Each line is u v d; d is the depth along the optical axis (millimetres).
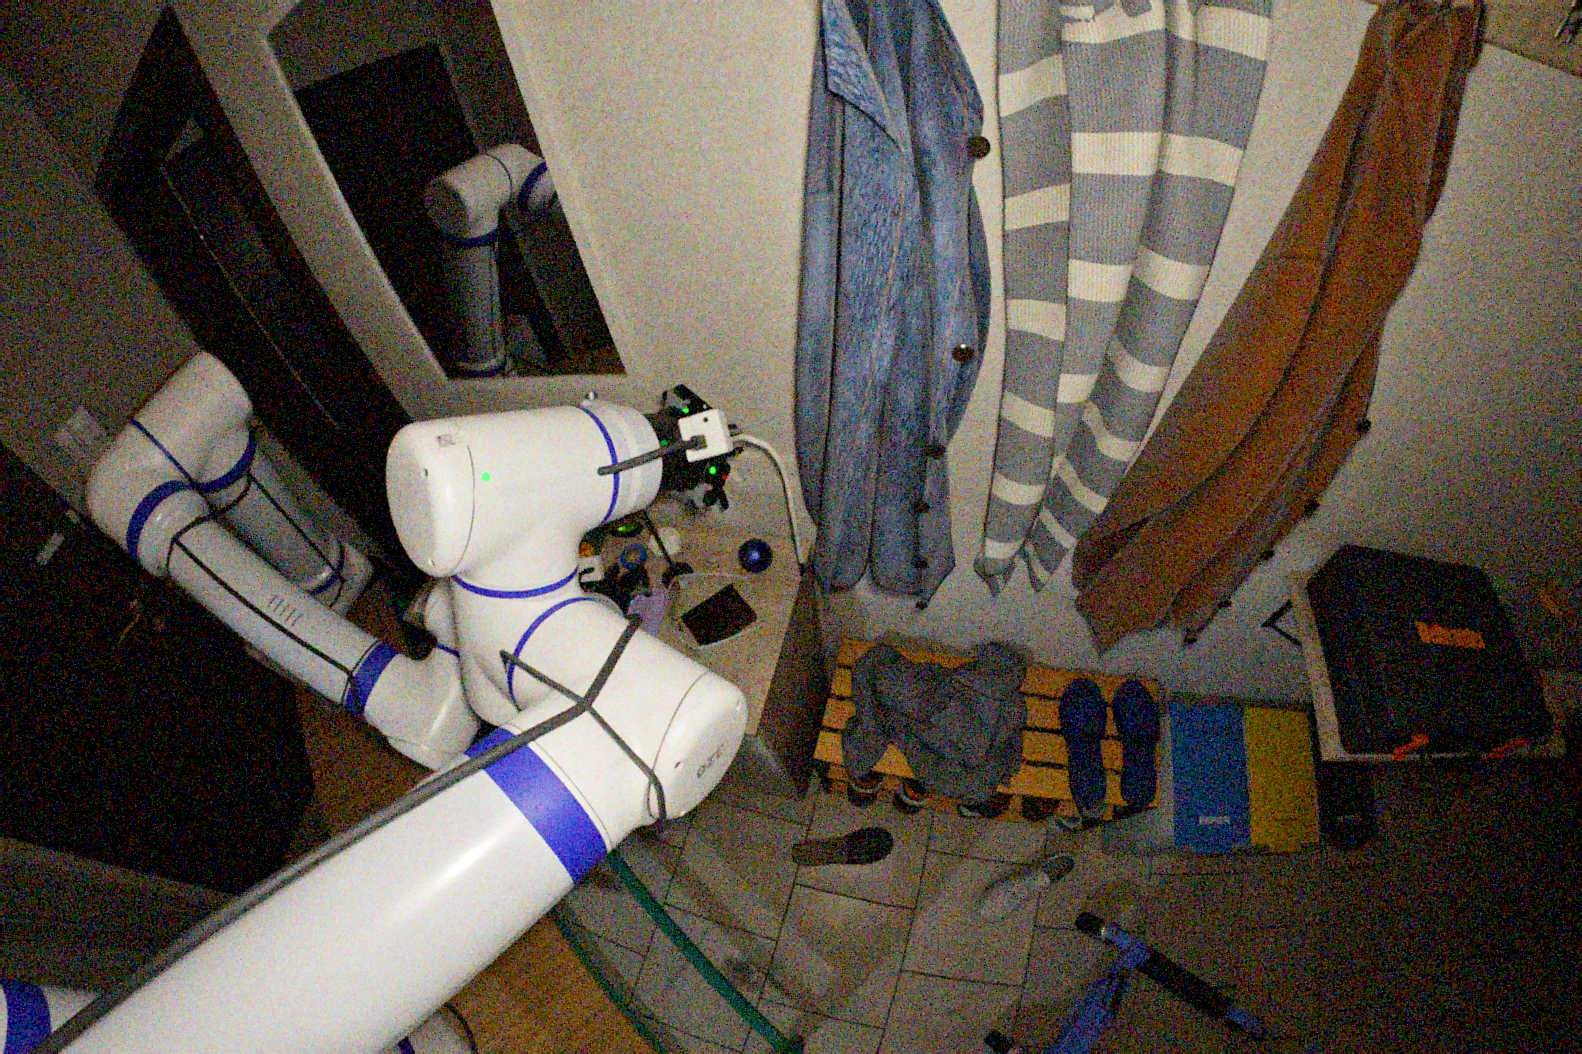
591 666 297
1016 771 894
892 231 332
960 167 315
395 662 515
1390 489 415
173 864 881
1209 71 190
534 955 632
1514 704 258
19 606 537
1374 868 761
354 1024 116
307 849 1375
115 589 829
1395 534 455
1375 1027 482
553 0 323
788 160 427
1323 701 465
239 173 498
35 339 527
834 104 296
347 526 1739
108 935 503
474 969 170
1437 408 308
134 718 857
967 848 1222
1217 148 228
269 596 446
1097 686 964
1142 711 876
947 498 543
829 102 294
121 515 345
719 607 836
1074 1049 719
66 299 583
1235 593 685
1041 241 353
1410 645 374
